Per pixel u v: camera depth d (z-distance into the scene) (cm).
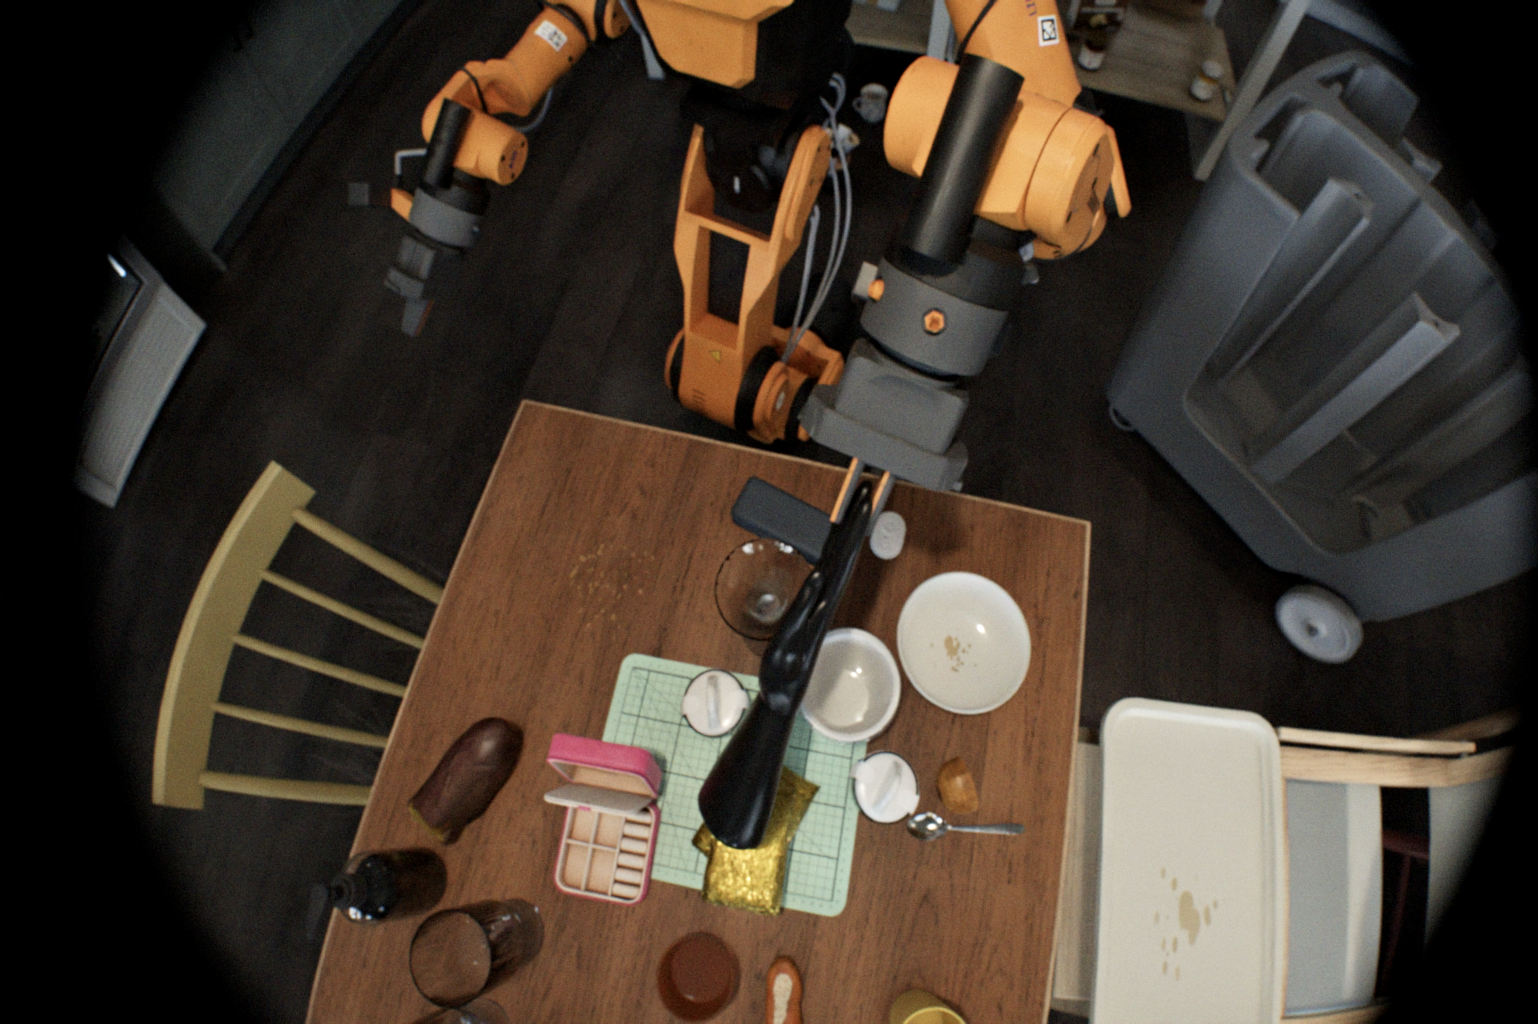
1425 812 135.2
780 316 165.4
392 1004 61.7
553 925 65.6
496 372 178.8
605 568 80.4
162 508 162.8
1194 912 66.8
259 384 178.0
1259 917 66.4
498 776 68.1
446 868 67.3
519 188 205.8
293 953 123.5
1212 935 65.9
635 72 228.3
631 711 73.8
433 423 172.7
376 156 213.8
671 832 69.1
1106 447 171.4
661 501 83.8
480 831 68.9
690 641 77.1
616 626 77.7
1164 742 73.9
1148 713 75.0
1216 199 106.7
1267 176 119.4
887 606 78.9
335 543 83.8
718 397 102.8
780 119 74.2
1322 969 78.5
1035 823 69.8
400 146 215.4
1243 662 150.0
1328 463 137.1
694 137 85.0
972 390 177.5
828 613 48.4
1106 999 63.8
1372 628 152.9
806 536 78.2
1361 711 145.1
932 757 72.5
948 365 39.3
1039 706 74.6
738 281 95.5
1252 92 179.1
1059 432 172.9
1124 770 72.8
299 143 216.0
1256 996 63.2
